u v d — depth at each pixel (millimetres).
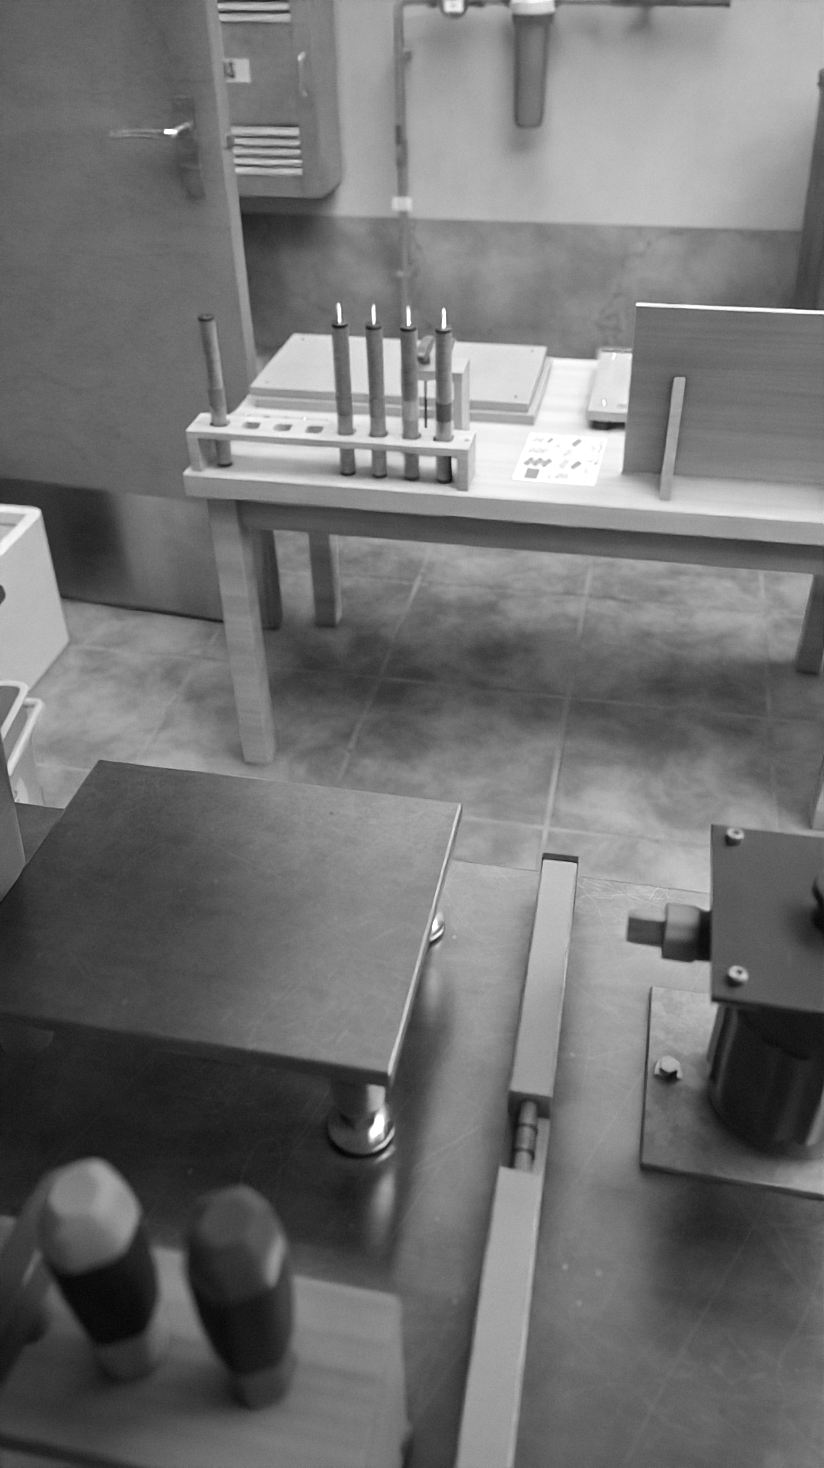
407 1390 516
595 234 3634
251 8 3223
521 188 3596
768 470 1741
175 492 2449
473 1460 450
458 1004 687
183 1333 402
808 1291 548
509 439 1915
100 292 2216
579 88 3395
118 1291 349
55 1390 388
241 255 2117
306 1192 593
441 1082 644
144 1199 592
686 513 1700
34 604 2410
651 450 1750
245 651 2064
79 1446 374
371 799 700
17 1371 393
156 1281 374
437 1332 536
